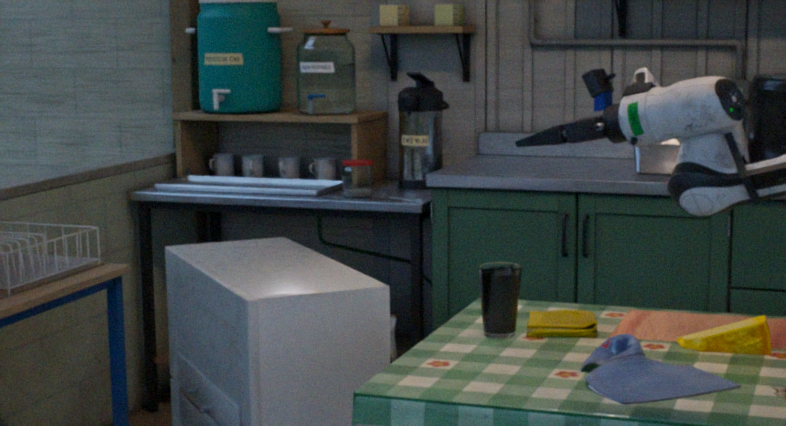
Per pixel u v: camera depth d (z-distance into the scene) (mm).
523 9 4537
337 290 3030
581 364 2420
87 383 4321
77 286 3244
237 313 3014
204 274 3258
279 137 4926
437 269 4136
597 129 2075
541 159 4467
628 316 2795
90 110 5184
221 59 4598
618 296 3961
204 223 5051
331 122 4501
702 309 3882
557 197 3972
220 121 4998
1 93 5314
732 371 2361
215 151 4977
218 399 3223
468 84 4649
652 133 2032
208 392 3307
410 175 4472
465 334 2655
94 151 5206
